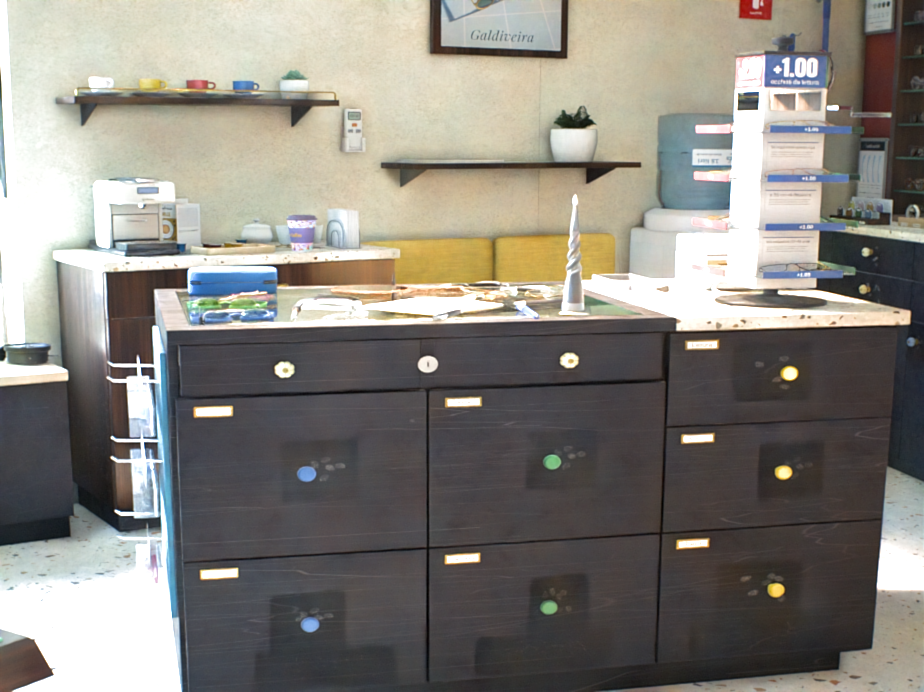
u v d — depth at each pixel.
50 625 3.080
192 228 3.986
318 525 2.454
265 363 2.372
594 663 2.633
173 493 2.403
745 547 2.652
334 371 2.402
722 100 5.061
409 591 2.519
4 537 3.674
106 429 3.736
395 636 2.531
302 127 4.258
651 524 2.598
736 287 2.954
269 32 4.146
